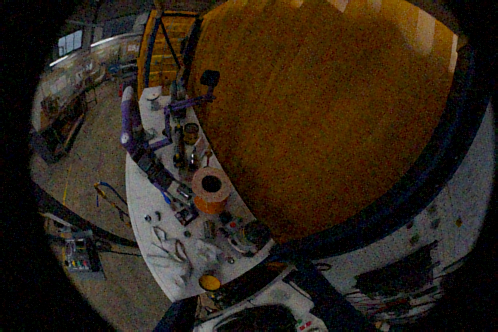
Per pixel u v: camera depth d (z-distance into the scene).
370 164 0.273
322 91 0.347
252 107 0.598
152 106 0.736
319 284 0.101
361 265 0.168
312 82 0.363
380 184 0.227
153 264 0.156
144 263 0.359
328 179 0.390
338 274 0.229
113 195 0.599
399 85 0.148
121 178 0.826
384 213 0.120
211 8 0.514
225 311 0.107
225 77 0.729
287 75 0.389
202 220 0.438
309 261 0.208
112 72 1.499
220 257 0.343
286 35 0.353
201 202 0.396
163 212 0.369
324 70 0.319
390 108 0.195
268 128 0.525
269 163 0.593
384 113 0.214
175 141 0.623
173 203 0.425
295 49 0.332
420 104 0.100
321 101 0.351
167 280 0.144
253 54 0.489
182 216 0.390
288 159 0.481
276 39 0.404
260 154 0.609
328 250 0.252
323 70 0.321
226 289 0.533
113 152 0.908
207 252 0.309
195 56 1.198
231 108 0.687
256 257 0.393
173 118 0.809
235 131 0.755
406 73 0.111
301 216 0.503
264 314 0.116
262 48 0.460
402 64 0.107
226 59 0.657
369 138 0.267
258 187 0.695
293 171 0.455
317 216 0.425
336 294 0.052
